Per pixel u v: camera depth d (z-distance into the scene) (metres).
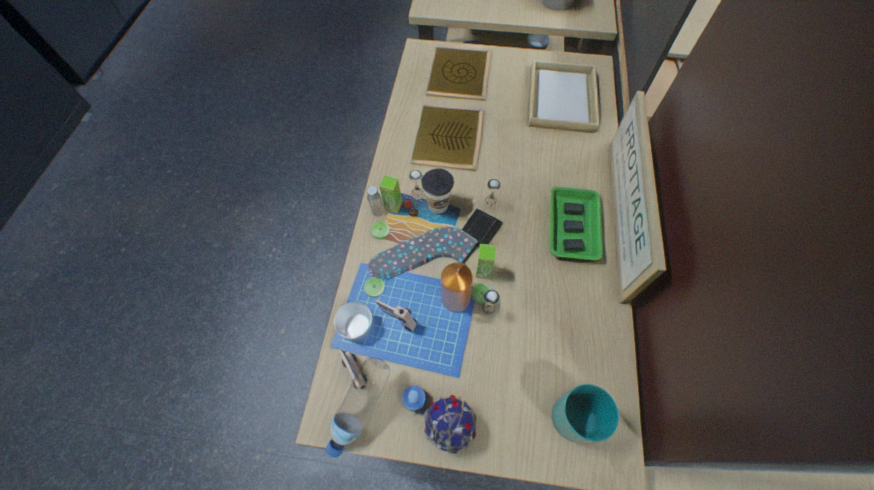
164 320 1.676
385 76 2.338
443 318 0.965
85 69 2.295
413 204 1.117
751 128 0.654
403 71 1.365
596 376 0.905
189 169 2.037
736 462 0.613
